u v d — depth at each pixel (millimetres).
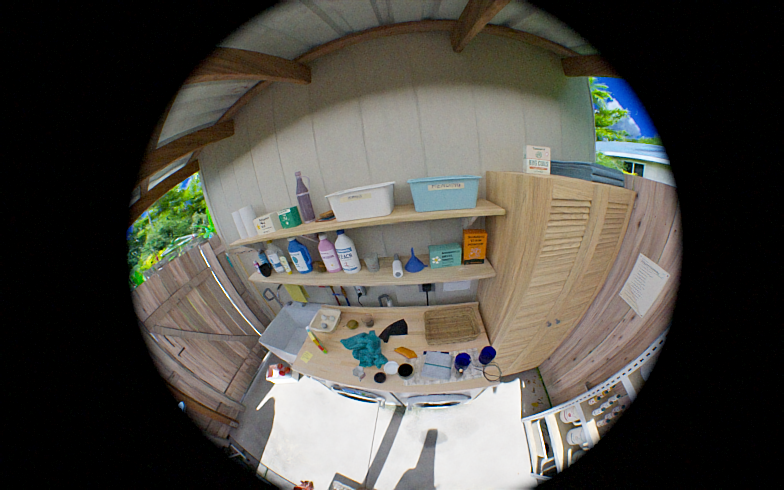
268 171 828
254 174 836
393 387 651
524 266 516
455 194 628
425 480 396
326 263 927
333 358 823
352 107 650
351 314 1175
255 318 1426
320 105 638
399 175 820
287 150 764
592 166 347
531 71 416
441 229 946
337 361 804
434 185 615
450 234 955
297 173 734
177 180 530
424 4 182
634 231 318
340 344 923
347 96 617
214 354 773
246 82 349
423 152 753
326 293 1301
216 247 1089
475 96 574
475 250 809
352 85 585
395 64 519
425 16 270
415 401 762
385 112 662
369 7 176
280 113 641
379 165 801
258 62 212
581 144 554
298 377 1308
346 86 587
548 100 485
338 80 565
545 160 502
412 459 591
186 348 481
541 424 531
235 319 1205
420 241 994
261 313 1629
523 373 1099
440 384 637
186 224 9992
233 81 271
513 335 740
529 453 371
